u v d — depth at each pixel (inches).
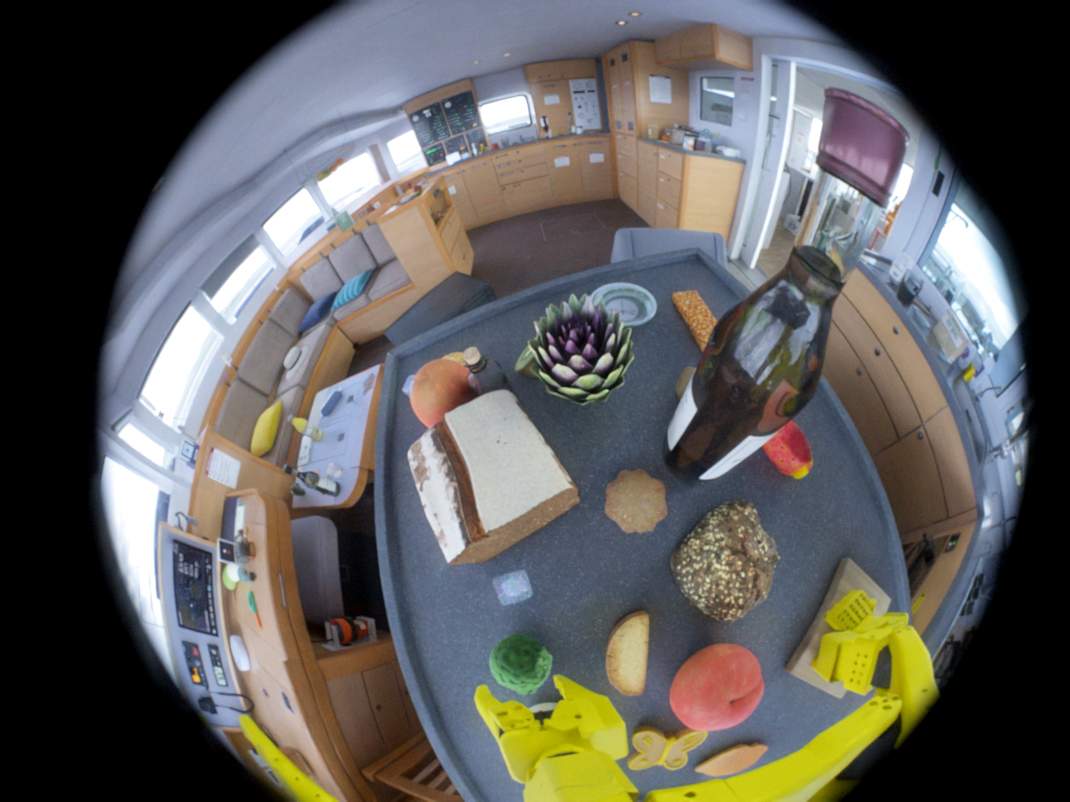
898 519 14.22
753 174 42.59
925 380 10.02
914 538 10.33
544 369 9.63
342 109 23.02
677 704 4.59
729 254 71.57
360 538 38.92
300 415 49.79
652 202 74.23
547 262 80.20
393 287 63.99
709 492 9.46
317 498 35.48
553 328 9.71
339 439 40.78
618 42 25.85
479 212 101.21
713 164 44.84
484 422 8.45
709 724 3.48
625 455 10.74
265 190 26.50
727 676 4.29
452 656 7.65
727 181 48.96
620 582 8.53
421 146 69.07
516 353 14.13
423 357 15.37
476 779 3.98
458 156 76.44
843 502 7.61
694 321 12.78
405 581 9.35
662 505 9.38
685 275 15.53
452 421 8.41
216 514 17.39
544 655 6.63
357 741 9.04
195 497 13.10
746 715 3.23
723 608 6.46
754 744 3.18
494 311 15.72
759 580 6.32
